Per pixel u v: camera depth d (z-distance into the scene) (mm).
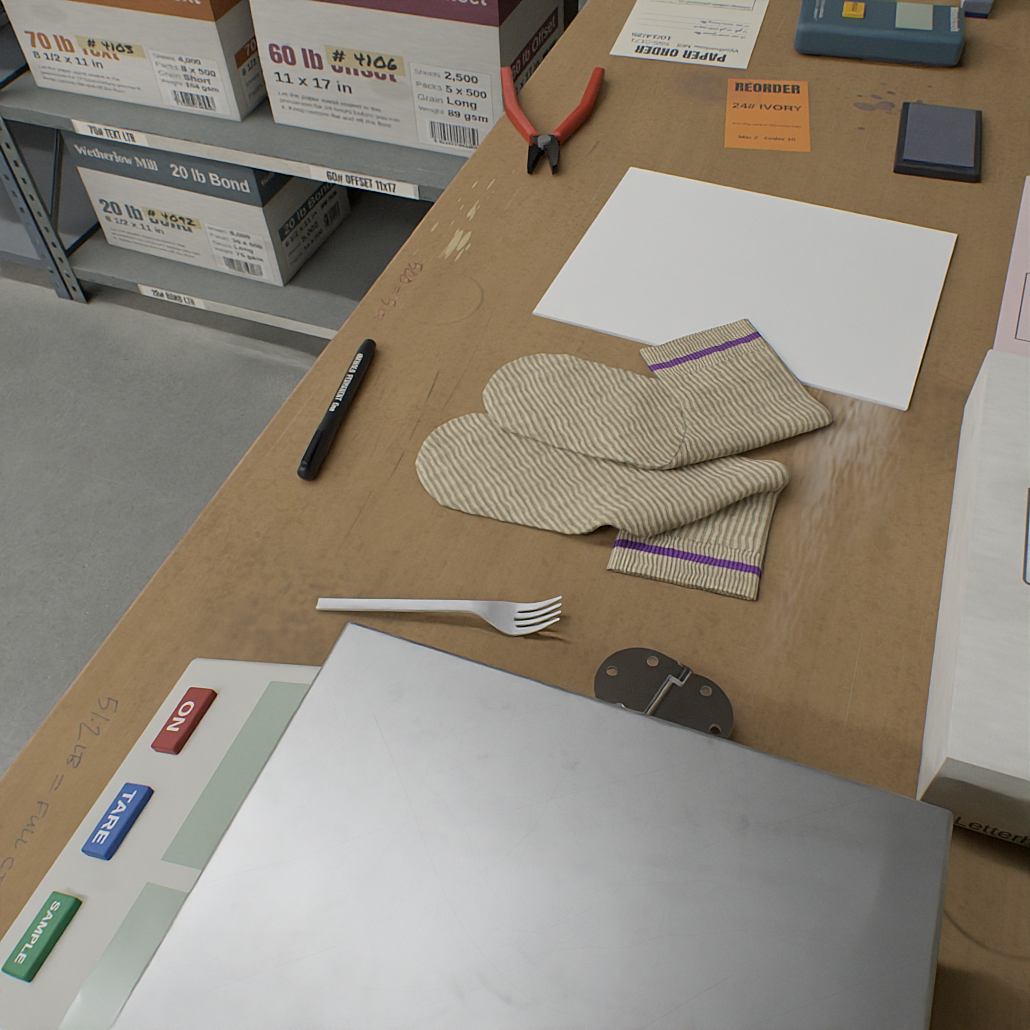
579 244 817
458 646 577
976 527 537
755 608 588
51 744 546
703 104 959
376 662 448
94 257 2187
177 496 1865
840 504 636
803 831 392
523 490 646
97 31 1778
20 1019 408
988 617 501
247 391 2043
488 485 651
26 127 2555
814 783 405
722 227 826
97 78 1856
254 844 396
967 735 460
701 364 716
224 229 2040
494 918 375
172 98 1827
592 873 384
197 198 2003
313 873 388
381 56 1628
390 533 633
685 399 686
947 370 712
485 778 411
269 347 2129
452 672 443
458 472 658
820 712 543
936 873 380
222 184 1944
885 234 813
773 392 692
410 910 377
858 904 374
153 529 1816
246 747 466
